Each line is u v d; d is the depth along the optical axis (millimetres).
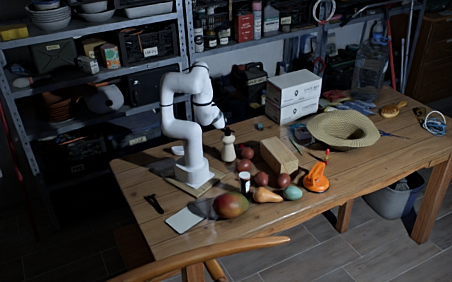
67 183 2494
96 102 2346
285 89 2080
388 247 2444
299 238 2525
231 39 2622
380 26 3473
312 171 1698
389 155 1933
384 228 2573
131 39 2257
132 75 2354
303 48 3352
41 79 2145
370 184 1790
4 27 1993
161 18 2254
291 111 2173
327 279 2268
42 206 2842
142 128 2587
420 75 3529
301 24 2823
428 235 2437
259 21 2567
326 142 1878
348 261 2367
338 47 3530
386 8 3015
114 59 2280
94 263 2411
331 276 2284
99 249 2500
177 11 2274
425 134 2073
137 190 1775
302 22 2876
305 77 2178
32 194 2863
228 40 2615
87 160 2509
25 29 1989
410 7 2903
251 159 1939
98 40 2335
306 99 2189
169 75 1608
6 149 2618
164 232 1563
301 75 2200
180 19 2306
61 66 2269
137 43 2286
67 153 2421
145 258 1898
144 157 1979
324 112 2112
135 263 1875
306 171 1850
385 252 2414
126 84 2416
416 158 1907
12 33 1974
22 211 2805
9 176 2718
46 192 2454
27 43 2001
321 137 1911
